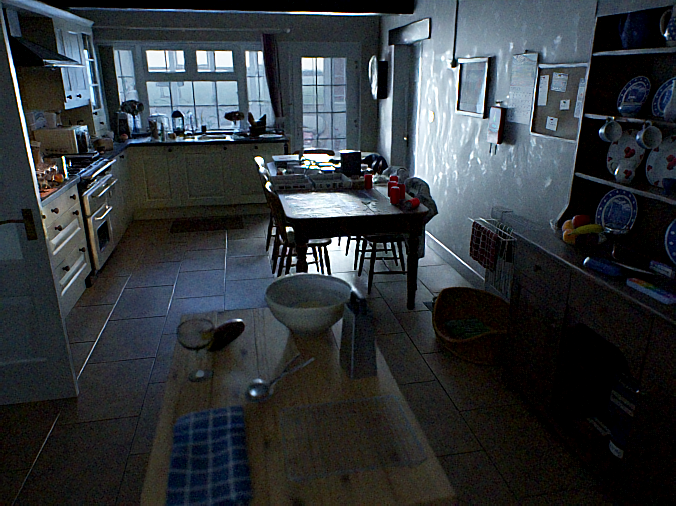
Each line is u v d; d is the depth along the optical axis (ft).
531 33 10.314
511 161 11.385
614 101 7.973
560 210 9.750
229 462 3.578
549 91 9.789
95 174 13.031
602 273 6.692
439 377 9.526
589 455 7.073
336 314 5.148
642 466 6.102
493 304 11.197
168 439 3.864
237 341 5.274
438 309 11.356
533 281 8.104
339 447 3.777
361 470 3.486
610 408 7.845
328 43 20.655
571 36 9.112
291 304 5.728
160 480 3.476
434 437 7.958
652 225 7.447
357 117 22.037
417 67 18.596
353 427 3.881
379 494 3.356
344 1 16.323
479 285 13.225
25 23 14.125
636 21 6.972
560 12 9.372
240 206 20.438
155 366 9.905
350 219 10.925
